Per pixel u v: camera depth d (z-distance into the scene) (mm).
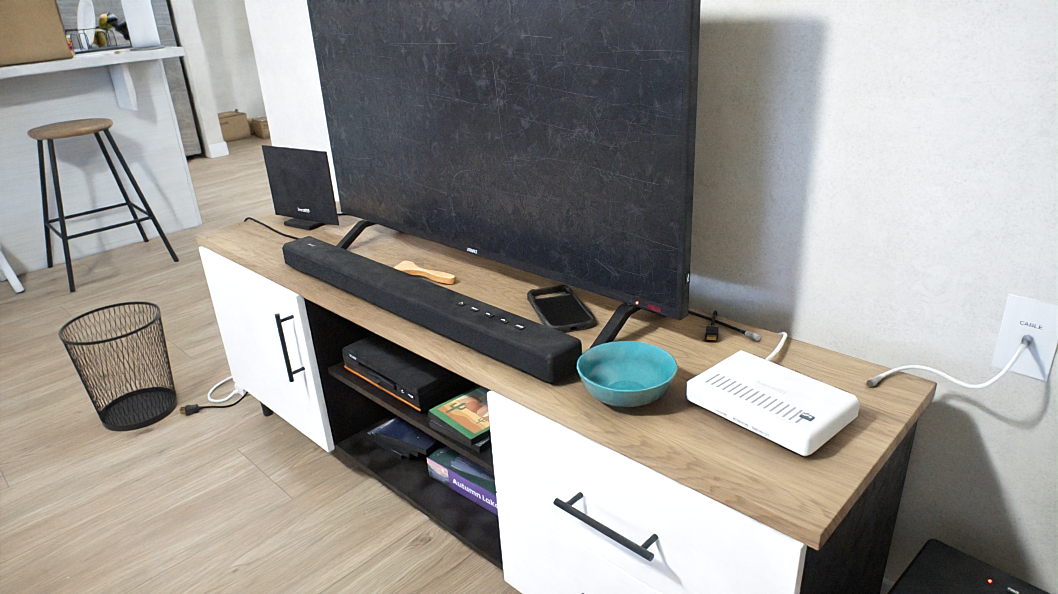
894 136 990
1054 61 832
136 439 1928
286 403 1711
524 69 1133
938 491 1117
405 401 1392
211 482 1741
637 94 999
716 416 945
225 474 1768
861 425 908
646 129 1008
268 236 1748
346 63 1477
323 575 1444
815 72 1037
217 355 2362
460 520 1380
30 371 2322
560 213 1184
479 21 1167
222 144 5335
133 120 3373
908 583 964
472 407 1334
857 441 878
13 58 2807
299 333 1512
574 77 1067
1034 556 1042
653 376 1018
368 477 1731
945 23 899
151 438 1929
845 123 1031
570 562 1076
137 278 3064
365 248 1629
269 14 2075
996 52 871
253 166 4964
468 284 1403
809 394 909
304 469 1772
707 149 1207
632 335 1169
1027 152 883
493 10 1137
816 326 1174
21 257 3174
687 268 1055
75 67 2910
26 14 2807
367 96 1463
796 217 1135
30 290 3001
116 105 3303
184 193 3636
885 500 1007
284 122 2229
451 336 1166
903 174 998
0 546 1559
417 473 1521
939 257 1001
